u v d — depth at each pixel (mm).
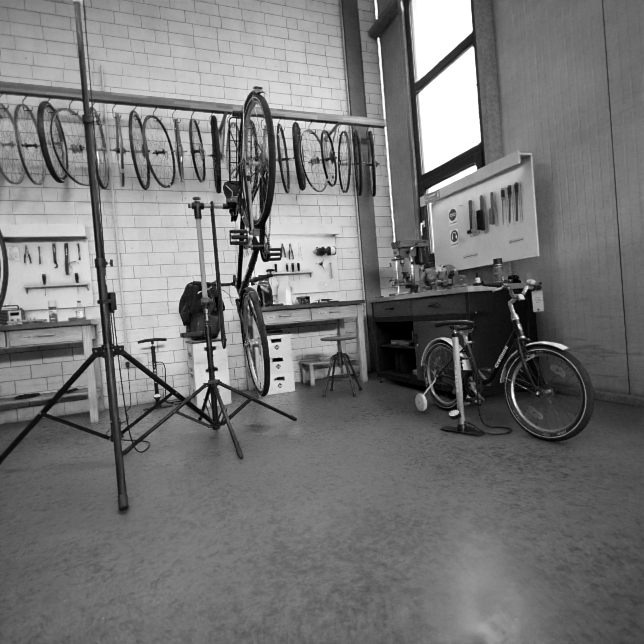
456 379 2518
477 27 3669
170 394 2814
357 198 5233
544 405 2992
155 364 4036
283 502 1776
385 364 4473
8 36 3958
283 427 2976
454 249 4132
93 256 4187
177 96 4490
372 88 5325
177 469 2289
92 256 4185
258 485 1978
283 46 4915
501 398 3307
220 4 4663
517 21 3459
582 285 3132
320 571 1280
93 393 3654
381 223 5345
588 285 3088
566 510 1521
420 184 4600
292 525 1575
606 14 2821
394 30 5037
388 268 5373
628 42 2712
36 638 1095
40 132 3419
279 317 4252
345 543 1423
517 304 3276
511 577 1181
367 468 2079
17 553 1535
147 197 4370
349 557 1340
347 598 1150
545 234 3382
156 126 4411
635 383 2843
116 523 1709
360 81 5261
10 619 1177
